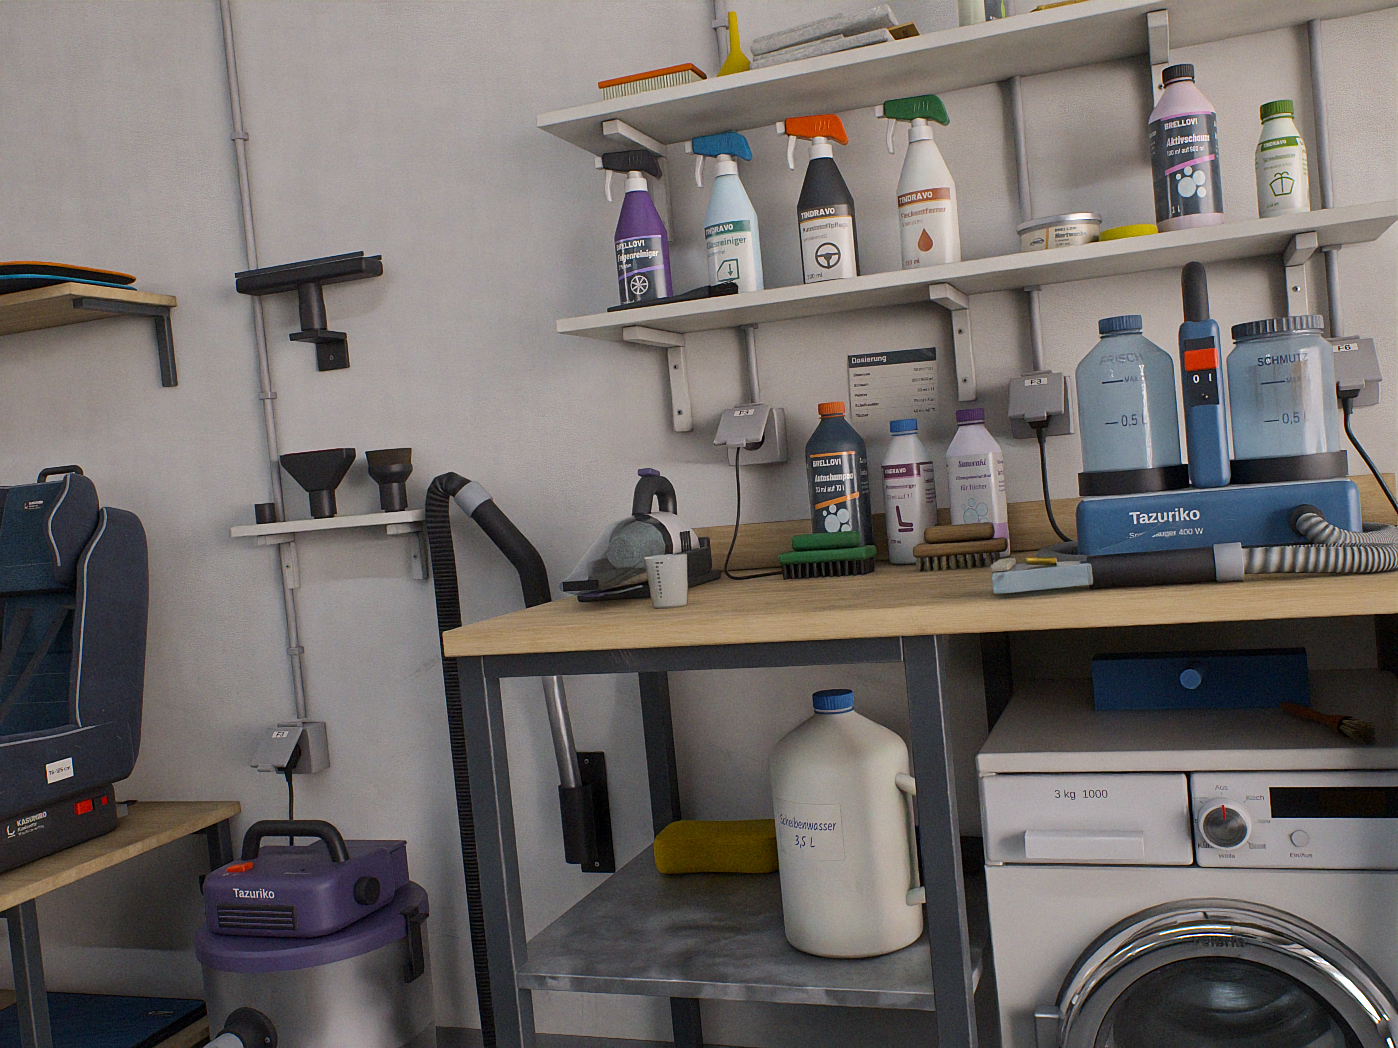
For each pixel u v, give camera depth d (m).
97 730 2.143
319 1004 1.834
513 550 2.045
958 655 1.902
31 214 2.434
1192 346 1.406
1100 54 1.737
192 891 2.417
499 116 2.092
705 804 2.055
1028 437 1.799
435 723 2.213
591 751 2.116
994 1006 1.921
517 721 2.159
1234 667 1.520
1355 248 1.690
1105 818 1.376
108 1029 2.262
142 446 2.384
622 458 2.061
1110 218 1.789
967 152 1.847
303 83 2.212
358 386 2.218
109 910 2.489
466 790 2.090
